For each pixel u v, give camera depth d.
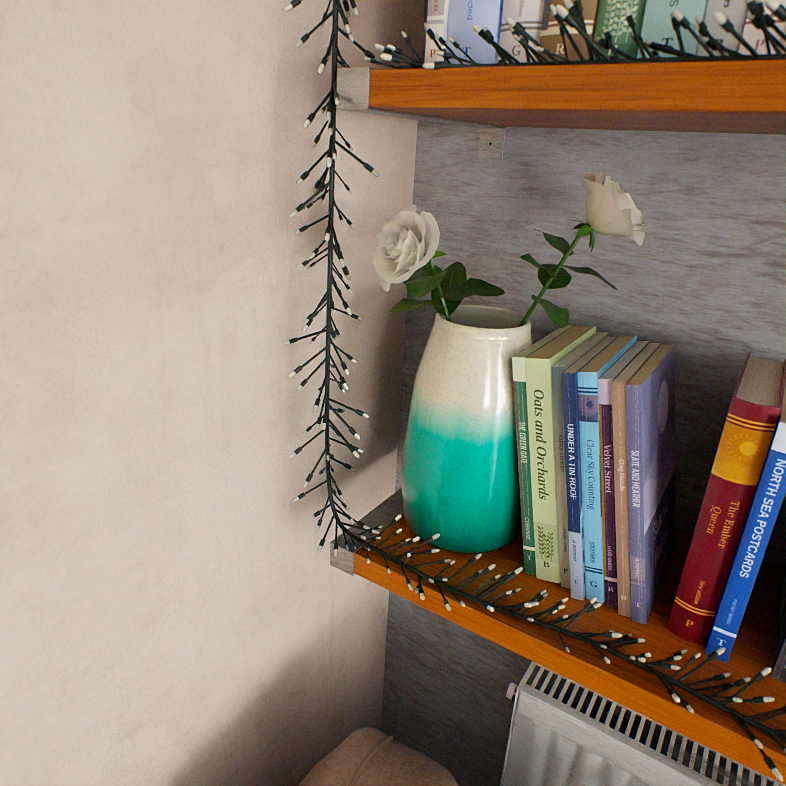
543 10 0.460
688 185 0.619
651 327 0.679
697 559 0.528
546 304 0.582
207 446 0.596
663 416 0.594
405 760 0.672
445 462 0.611
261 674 0.775
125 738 0.600
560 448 0.571
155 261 0.495
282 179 0.592
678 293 0.653
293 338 0.601
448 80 0.443
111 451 0.505
